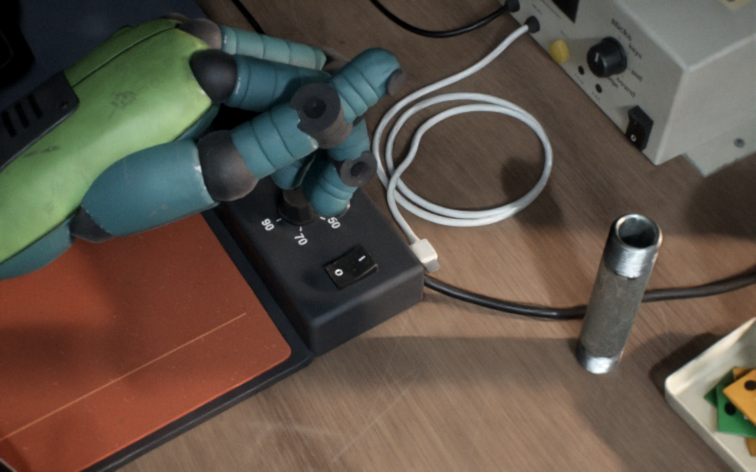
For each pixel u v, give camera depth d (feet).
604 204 1.929
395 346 1.767
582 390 1.721
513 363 1.749
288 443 1.671
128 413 1.665
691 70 1.771
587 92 2.051
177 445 1.670
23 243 1.146
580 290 1.827
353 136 1.244
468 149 2.002
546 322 1.792
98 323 1.755
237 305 1.773
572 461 1.654
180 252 1.833
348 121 1.153
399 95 2.078
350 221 1.771
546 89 2.086
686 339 1.773
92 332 1.746
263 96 1.169
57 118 1.145
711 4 1.845
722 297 1.819
